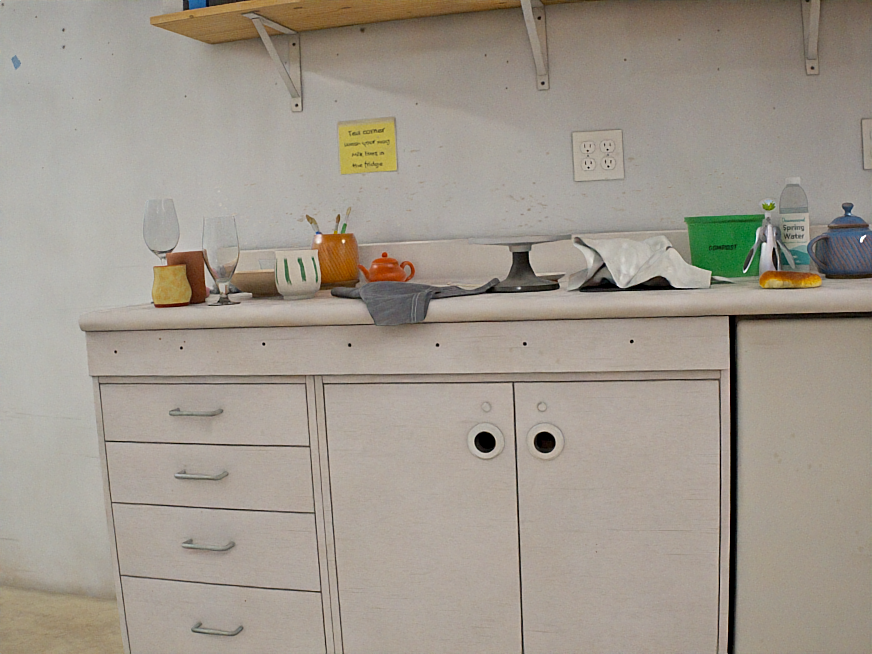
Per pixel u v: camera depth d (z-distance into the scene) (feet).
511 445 5.644
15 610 8.542
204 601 6.298
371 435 5.862
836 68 6.766
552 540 5.638
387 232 7.782
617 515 5.524
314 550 6.042
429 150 7.626
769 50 6.880
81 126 8.426
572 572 5.626
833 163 6.847
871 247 5.759
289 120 7.902
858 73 6.728
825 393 5.234
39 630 8.069
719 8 6.941
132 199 8.357
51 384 8.783
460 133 7.548
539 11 7.275
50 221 8.609
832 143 6.833
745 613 5.469
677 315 5.262
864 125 6.744
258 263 8.025
